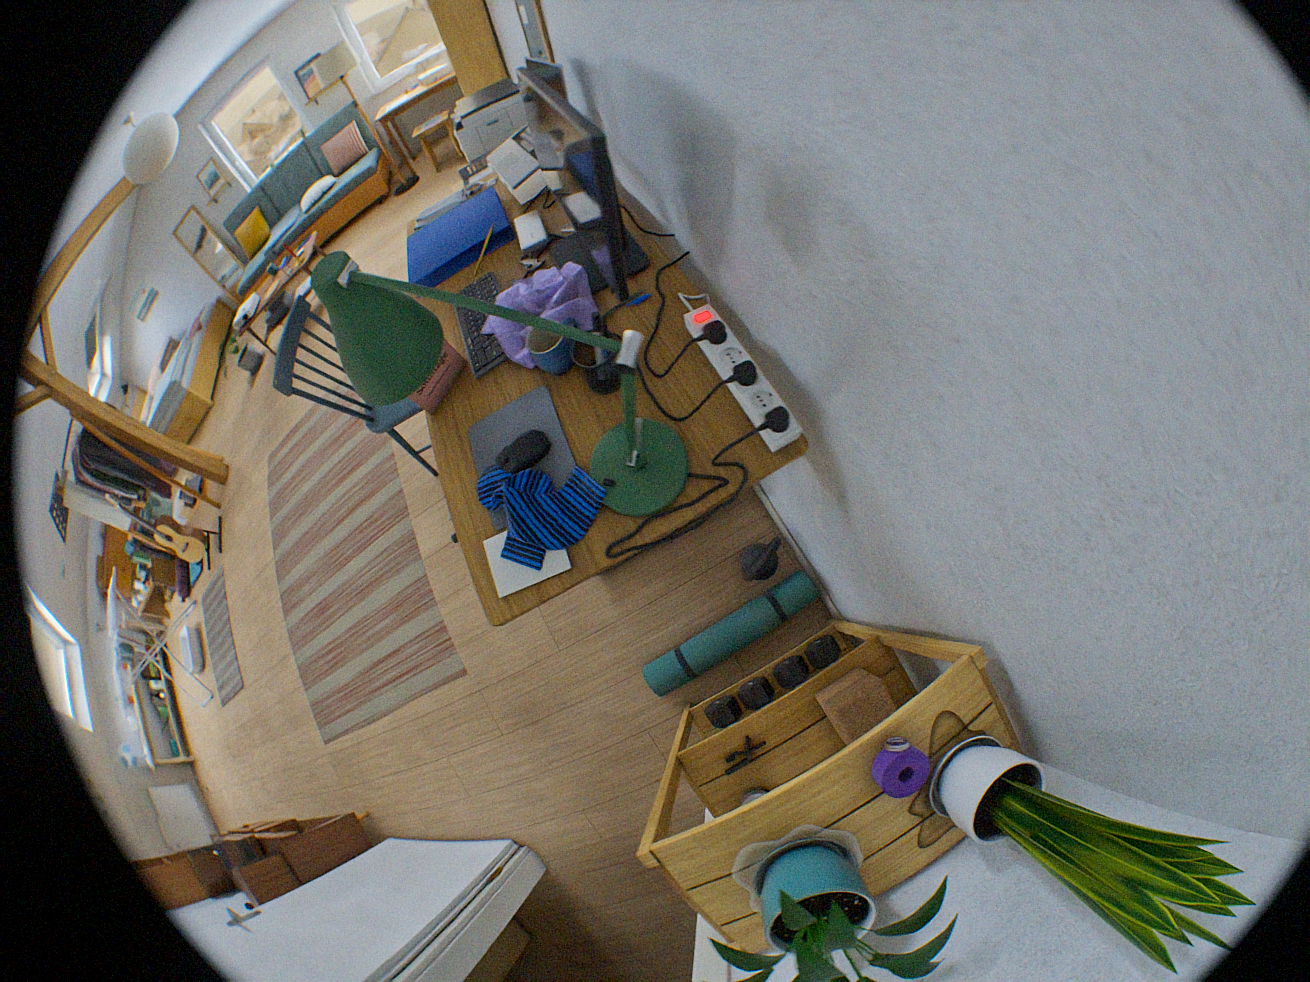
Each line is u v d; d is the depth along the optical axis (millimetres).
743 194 494
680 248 846
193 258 1152
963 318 297
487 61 1297
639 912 912
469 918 517
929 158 224
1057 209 159
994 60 118
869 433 559
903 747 396
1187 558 150
